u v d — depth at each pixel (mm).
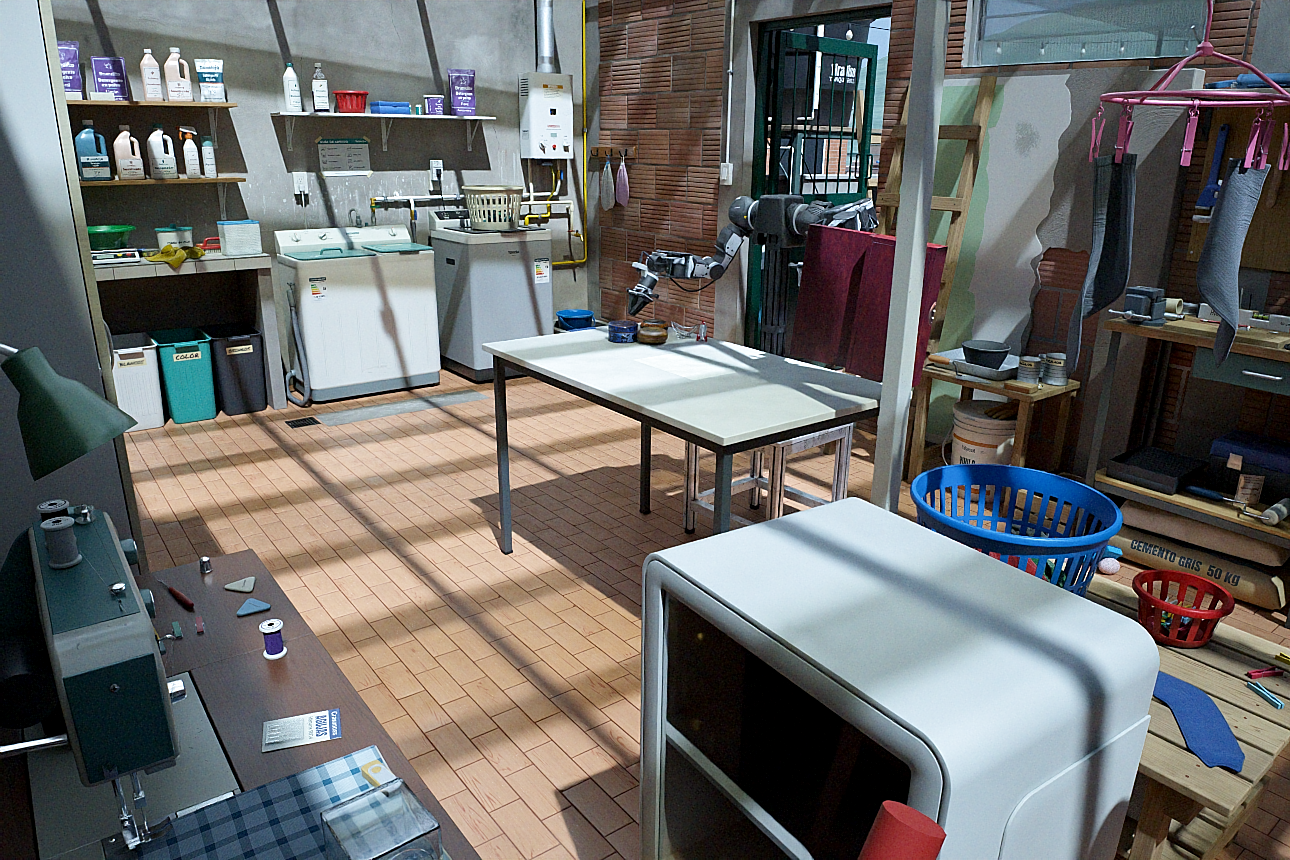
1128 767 1002
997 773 824
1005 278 3721
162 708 736
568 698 2301
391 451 4128
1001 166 3637
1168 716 1499
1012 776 845
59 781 879
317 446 4179
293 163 4911
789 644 947
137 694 720
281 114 4622
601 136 5873
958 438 3629
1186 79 2958
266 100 4736
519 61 5578
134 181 4269
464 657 2477
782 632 966
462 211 5465
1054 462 3602
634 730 2178
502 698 2295
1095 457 3071
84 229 1287
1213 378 2701
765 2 4516
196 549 3099
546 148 5678
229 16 4515
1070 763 915
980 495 1994
